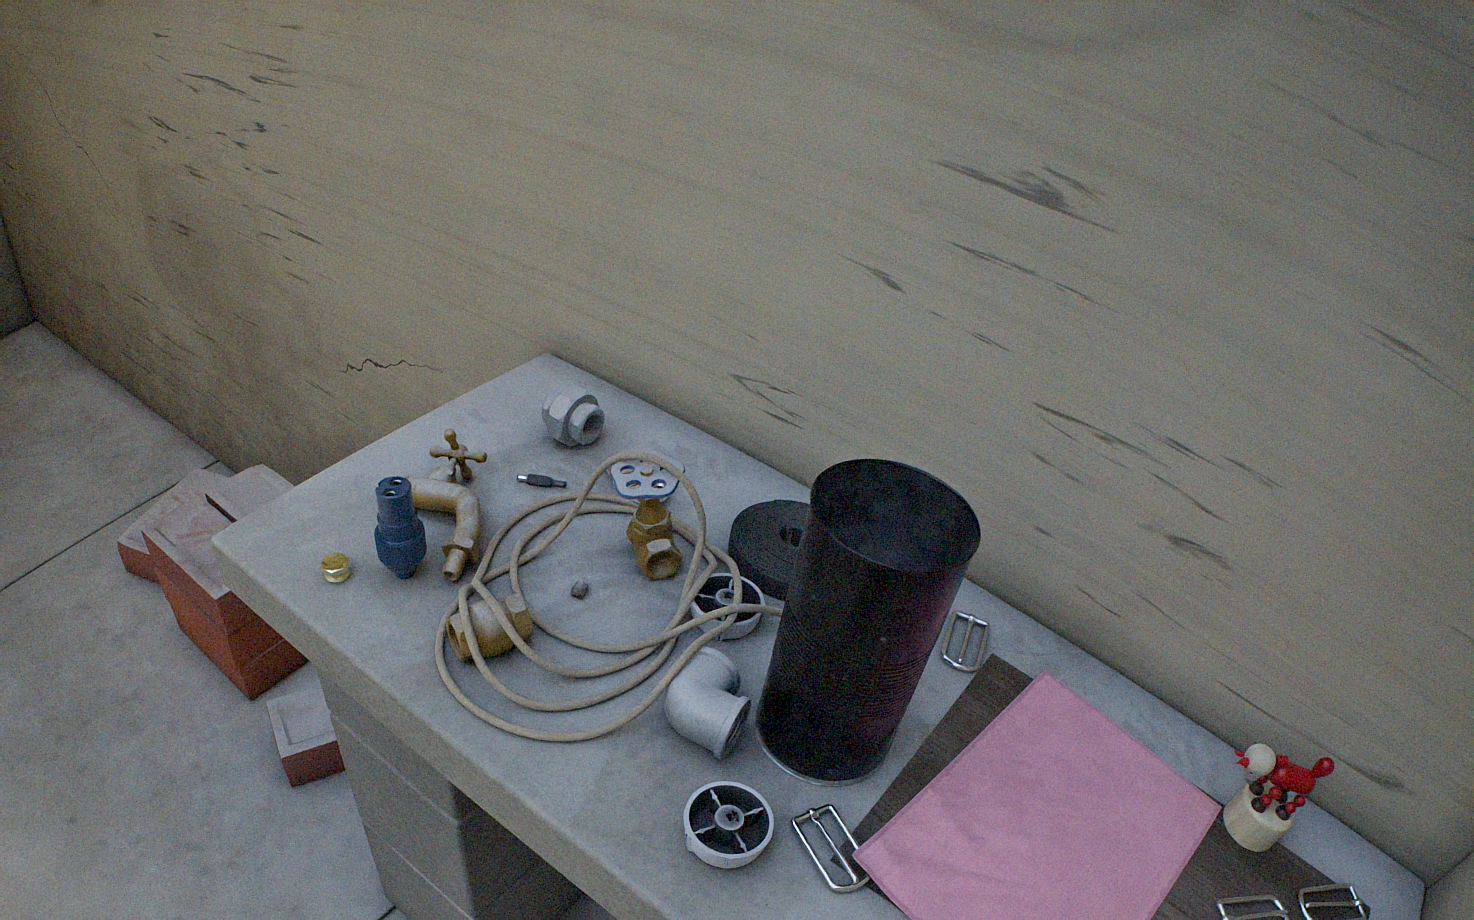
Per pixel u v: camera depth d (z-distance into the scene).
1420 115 0.367
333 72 0.911
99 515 1.680
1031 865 0.606
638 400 0.919
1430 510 0.489
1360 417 0.493
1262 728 0.669
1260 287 0.493
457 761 0.648
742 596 0.739
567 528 0.784
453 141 0.870
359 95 0.910
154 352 1.716
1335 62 0.382
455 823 0.859
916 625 0.517
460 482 0.815
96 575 1.574
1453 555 0.492
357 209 1.035
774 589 0.743
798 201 0.679
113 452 1.811
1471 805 0.565
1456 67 0.337
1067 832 0.625
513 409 0.893
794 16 0.580
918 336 0.686
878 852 0.601
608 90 0.720
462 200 0.916
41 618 1.499
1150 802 0.647
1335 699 0.610
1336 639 0.586
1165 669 0.706
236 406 1.590
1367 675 0.581
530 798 0.613
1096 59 0.473
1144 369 0.580
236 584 0.765
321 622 0.697
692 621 0.686
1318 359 0.492
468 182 0.894
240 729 1.386
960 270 0.629
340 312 1.191
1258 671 0.646
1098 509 0.669
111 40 1.154
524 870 1.043
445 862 0.945
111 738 1.353
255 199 1.162
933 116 0.567
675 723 0.632
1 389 1.963
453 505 0.753
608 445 0.865
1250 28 0.402
